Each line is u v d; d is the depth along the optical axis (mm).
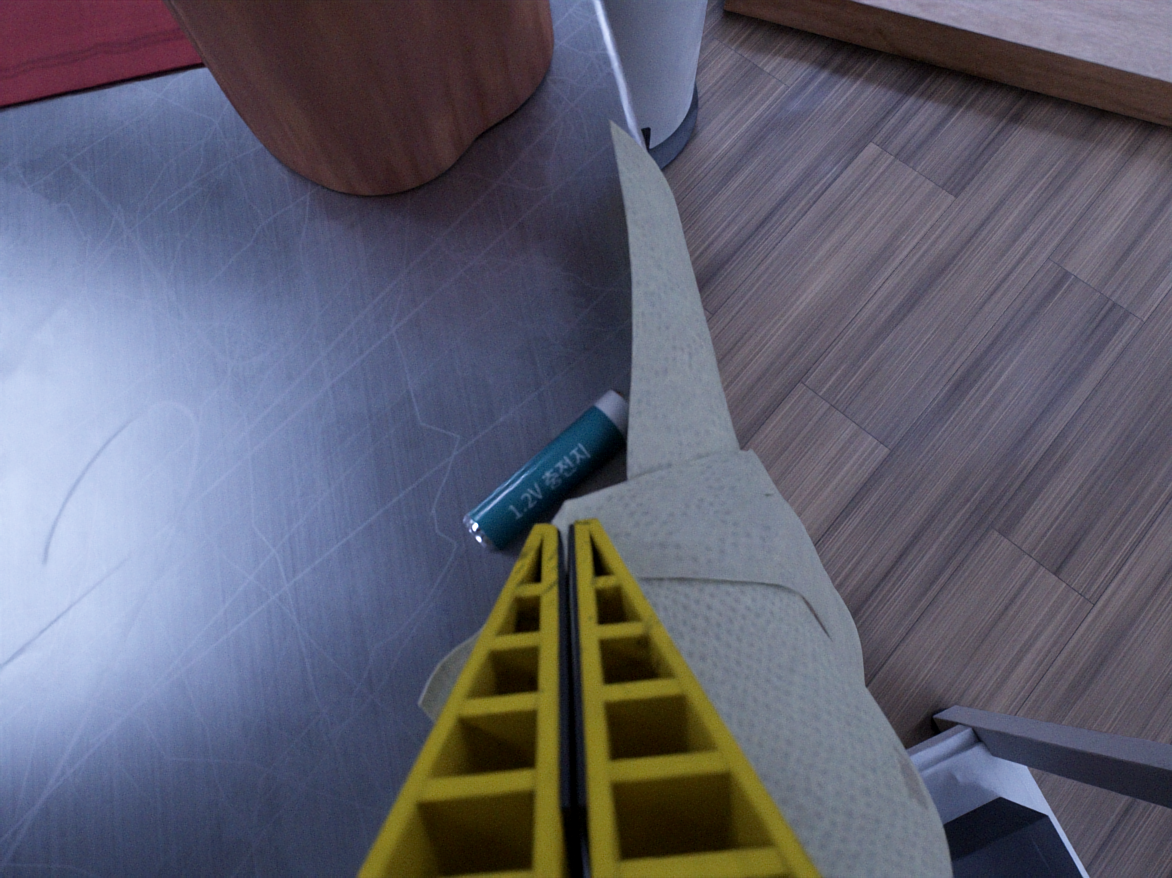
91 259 182
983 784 907
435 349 172
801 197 1296
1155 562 1108
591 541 126
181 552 162
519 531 153
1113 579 1105
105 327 177
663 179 189
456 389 169
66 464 169
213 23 140
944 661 1087
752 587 149
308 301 176
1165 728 1049
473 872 83
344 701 152
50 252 183
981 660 1084
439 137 173
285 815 147
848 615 330
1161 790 629
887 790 135
